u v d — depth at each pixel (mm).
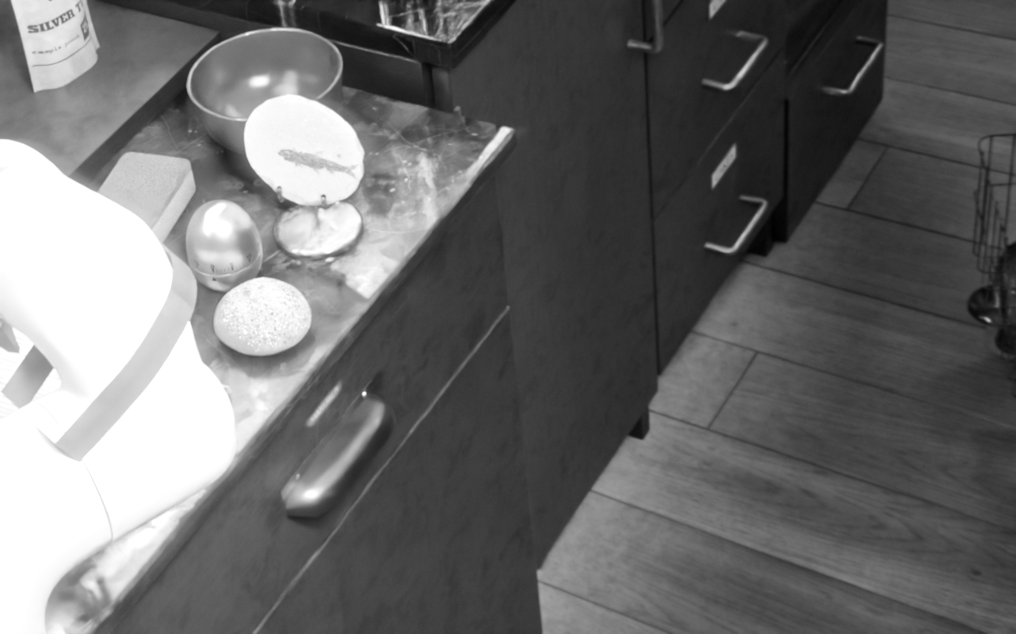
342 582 1668
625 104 2054
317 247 1599
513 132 1679
